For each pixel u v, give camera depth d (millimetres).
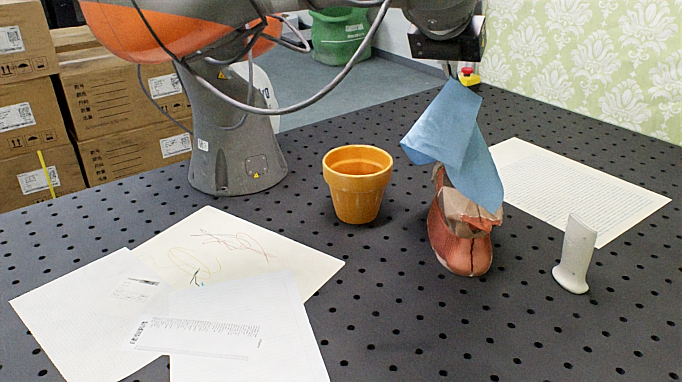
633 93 1430
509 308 850
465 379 728
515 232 1038
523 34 1649
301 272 935
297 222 1077
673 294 875
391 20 4693
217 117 1112
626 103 1453
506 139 1424
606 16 1425
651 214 1089
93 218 1098
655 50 1351
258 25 689
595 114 1537
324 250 992
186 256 980
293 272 935
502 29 1706
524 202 1136
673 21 1297
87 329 819
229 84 1120
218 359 763
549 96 1642
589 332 803
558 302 861
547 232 1037
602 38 1452
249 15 667
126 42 648
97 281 919
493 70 1786
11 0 2034
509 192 1174
